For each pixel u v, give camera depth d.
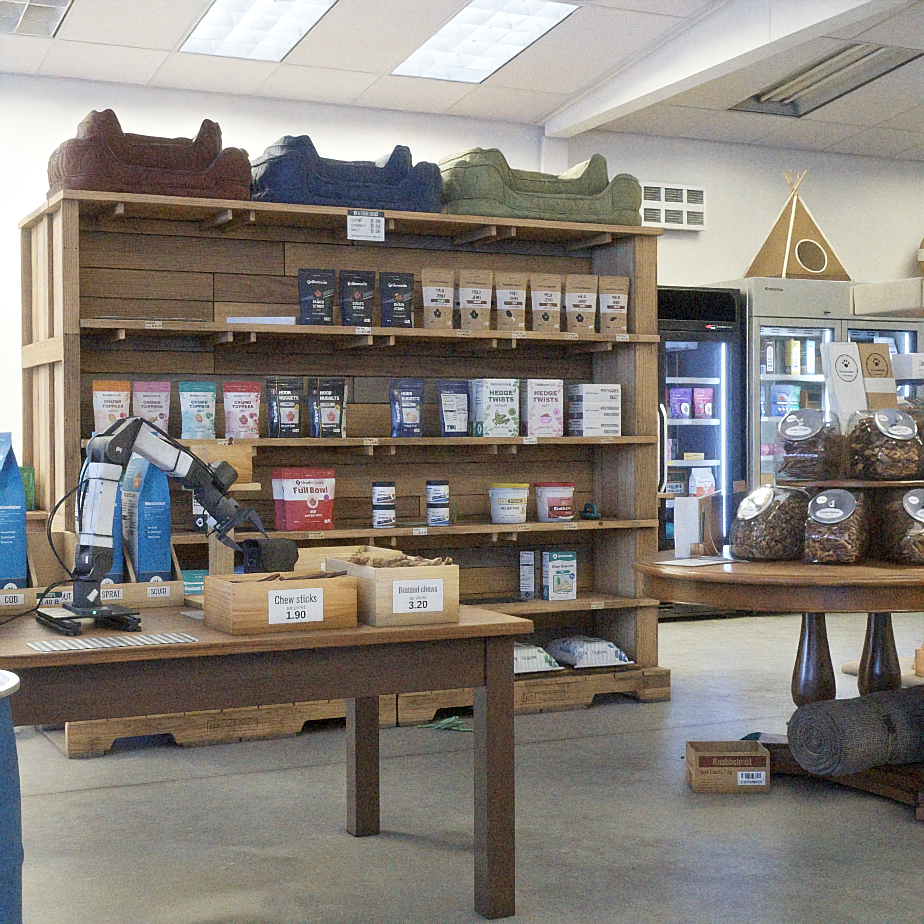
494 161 6.309
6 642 3.276
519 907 3.708
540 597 6.626
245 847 4.258
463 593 6.605
